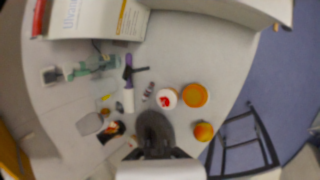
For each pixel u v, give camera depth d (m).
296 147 0.587
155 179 0.051
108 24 0.172
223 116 0.270
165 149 0.200
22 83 0.132
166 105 0.279
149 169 0.056
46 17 0.079
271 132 0.795
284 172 0.585
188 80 0.287
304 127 0.513
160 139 0.298
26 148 0.131
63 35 0.125
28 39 0.110
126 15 0.198
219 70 0.242
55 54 0.246
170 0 0.178
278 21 0.080
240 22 0.170
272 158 0.270
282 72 0.618
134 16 0.219
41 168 0.189
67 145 0.390
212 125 0.293
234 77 0.229
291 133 0.640
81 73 0.235
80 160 0.494
